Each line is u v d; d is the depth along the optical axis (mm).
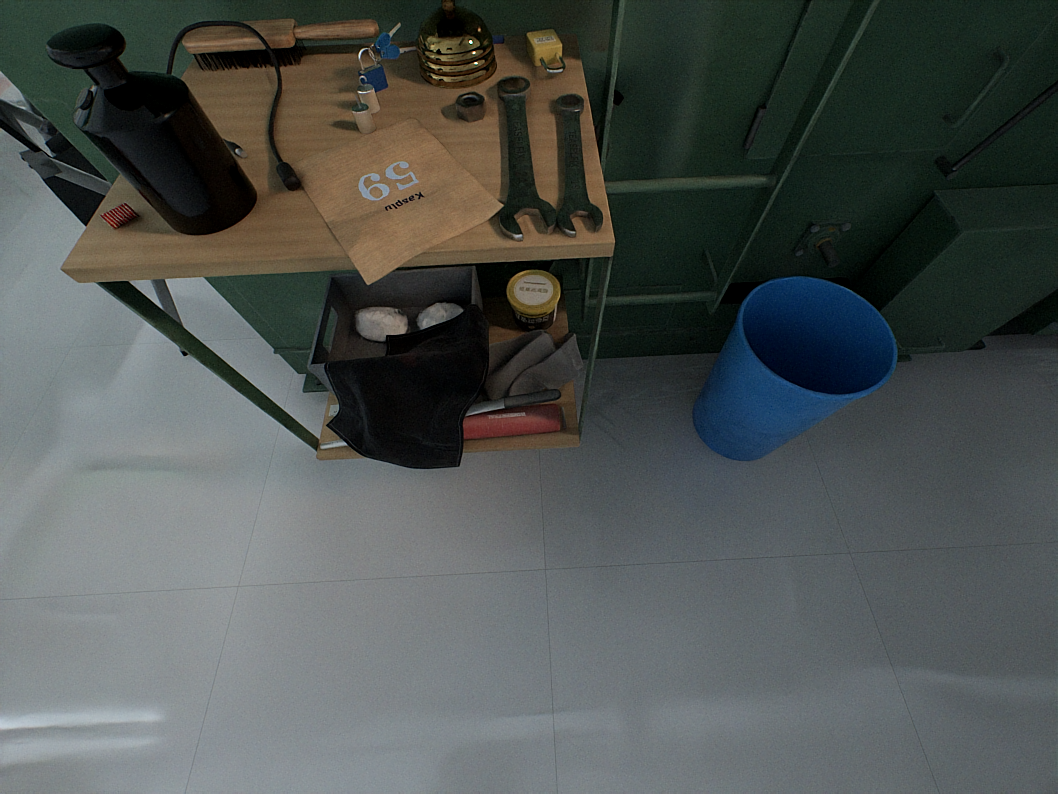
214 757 968
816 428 1314
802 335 1124
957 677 1012
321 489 1254
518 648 1056
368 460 1293
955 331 1174
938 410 1334
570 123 488
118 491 1263
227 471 1285
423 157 469
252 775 952
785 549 1152
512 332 989
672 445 1297
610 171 849
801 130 654
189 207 397
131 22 614
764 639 1055
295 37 556
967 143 835
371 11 615
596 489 1238
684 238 1007
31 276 1676
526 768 948
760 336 1176
